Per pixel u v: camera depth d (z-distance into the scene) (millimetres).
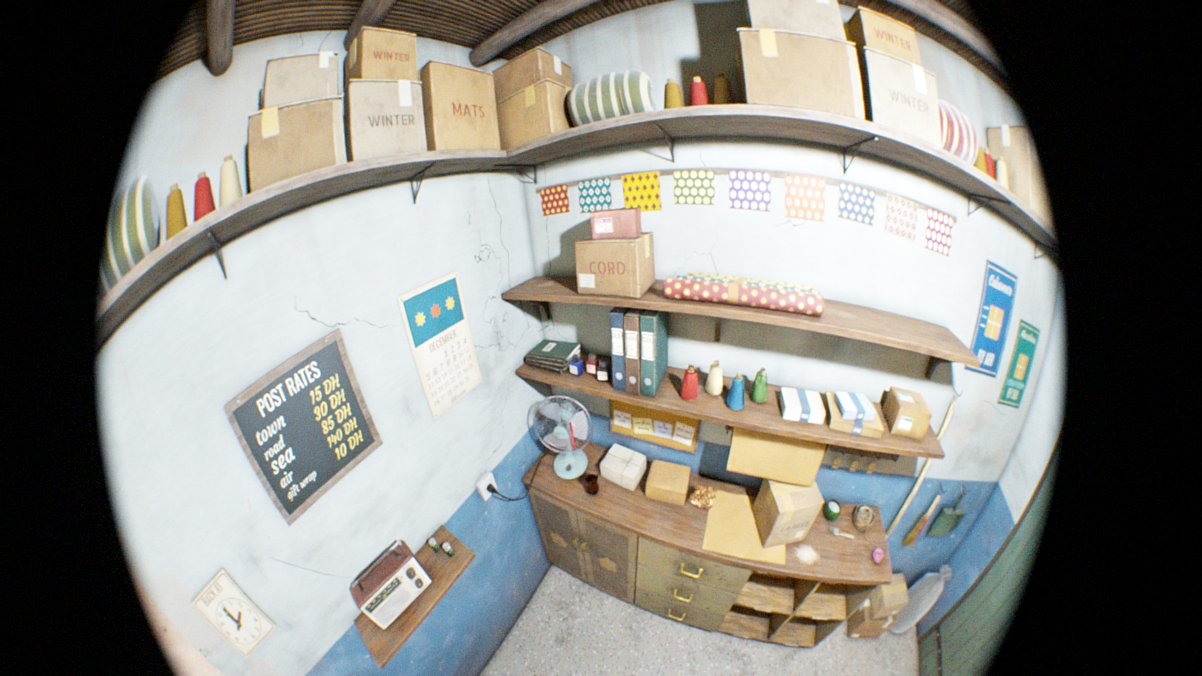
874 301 637
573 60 863
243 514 323
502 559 1337
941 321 460
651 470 1274
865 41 235
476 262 1042
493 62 898
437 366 934
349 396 643
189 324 205
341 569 588
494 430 1231
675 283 819
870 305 650
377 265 694
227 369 316
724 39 594
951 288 399
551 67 753
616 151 950
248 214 272
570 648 1327
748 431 909
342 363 619
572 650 1316
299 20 221
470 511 1124
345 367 624
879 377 691
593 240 911
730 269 909
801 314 660
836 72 324
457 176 893
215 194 218
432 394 923
